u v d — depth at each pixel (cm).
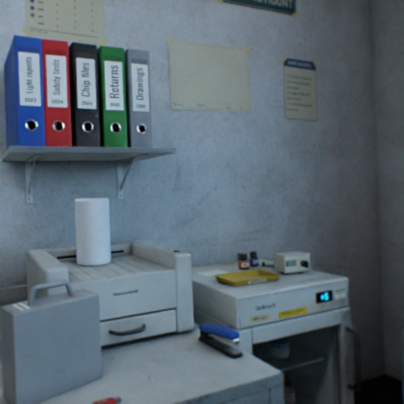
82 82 118.0
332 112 200.4
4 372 80.2
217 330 100.2
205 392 80.2
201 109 168.9
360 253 206.8
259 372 88.0
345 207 202.9
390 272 208.2
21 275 138.3
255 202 179.9
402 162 200.6
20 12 139.8
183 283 112.1
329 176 198.8
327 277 136.9
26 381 76.9
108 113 121.3
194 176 167.2
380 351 211.6
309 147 193.7
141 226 157.0
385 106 207.8
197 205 167.6
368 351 207.9
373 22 212.4
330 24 201.0
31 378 77.6
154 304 108.6
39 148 111.9
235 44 177.0
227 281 131.4
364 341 206.8
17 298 135.2
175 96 163.9
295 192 189.6
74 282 100.5
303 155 192.1
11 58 117.2
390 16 203.9
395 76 202.5
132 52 124.7
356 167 206.7
